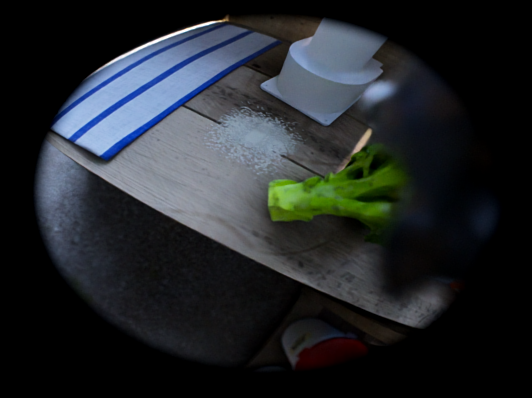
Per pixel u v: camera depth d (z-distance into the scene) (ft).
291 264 0.726
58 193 2.943
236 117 0.881
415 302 0.769
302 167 0.892
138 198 0.693
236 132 0.855
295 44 0.792
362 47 0.622
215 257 3.175
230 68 0.976
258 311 3.021
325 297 2.547
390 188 0.526
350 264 0.770
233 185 0.781
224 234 0.714
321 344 1.990
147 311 2.695
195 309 2.852
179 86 0.872
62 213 2.866
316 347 1.968
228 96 0.919
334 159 0.918
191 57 0.952
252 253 0.712
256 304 3.053
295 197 0.604
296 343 2.268
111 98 0.784
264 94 0.967
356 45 0.615
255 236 0.734
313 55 0.736
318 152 0.913
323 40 0.650
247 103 0.926
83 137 0.701
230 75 0.970
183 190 0.735
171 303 2.811
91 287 2.618
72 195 2.994
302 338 2.298
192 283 2.975
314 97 0.860
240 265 3.210
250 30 1.159
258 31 1.169
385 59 1.042
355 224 0.831
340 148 0.947
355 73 0.776
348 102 0.929
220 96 0.910
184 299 2.871
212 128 0.845
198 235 3.233
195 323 2.778
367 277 0.766
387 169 0.537
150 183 0.719
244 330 2.879
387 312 0.732
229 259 3.207
